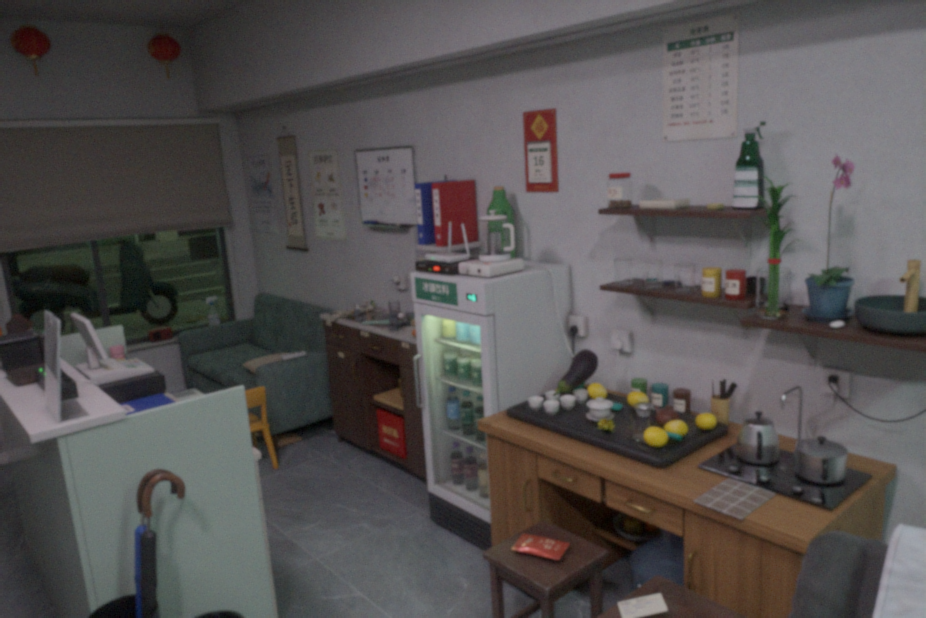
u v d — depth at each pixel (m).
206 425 2.373
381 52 3.447
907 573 1.318
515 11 2.743
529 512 2.709
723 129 2.492
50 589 2.963
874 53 2.095
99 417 2.137
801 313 2.282
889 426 2.255
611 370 3.016
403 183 3.985
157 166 5.144
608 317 3.049
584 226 3.058
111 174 4.953
